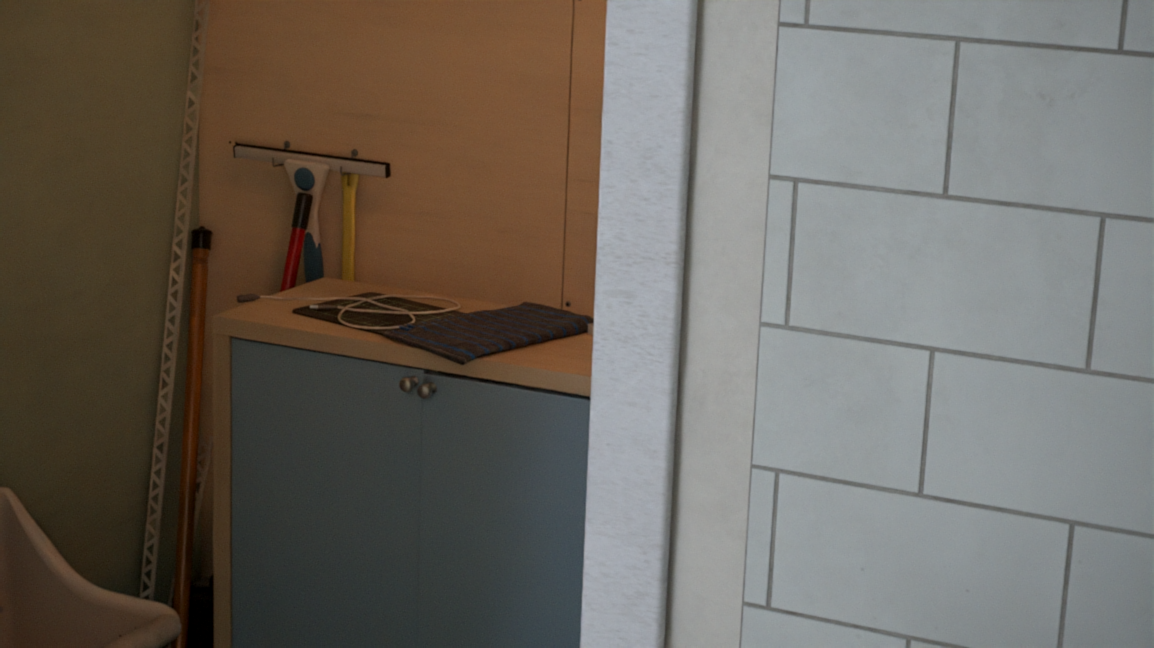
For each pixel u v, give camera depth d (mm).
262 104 3290
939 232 1319
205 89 3331
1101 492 1308
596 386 1434
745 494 1417
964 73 1291
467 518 2832
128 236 3223
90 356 3177
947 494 1352
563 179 3087
